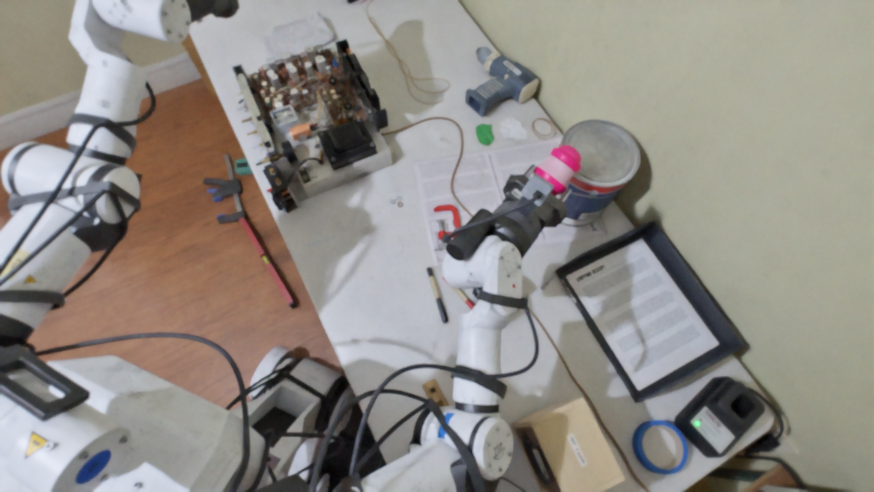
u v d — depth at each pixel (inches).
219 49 49.24
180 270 69.92
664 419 35.71
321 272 39.68
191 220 73.24
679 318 38.55
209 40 49.71
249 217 73.72
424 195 42.91
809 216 27.75
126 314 67.07
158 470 17.04
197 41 49.60
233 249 71.50
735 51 27.31
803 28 23.58
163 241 71.70
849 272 27.07
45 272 21.40
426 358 37.05
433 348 37.38
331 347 65.99
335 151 40.18
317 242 40.77
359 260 40.21
